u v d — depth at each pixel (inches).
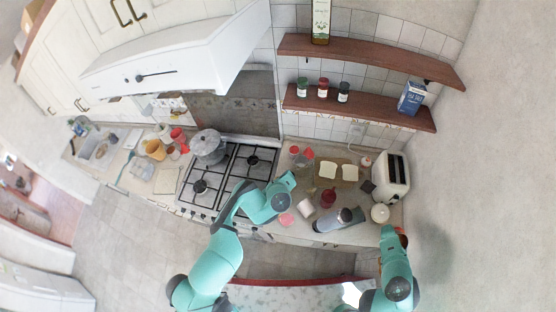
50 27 11.29
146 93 17.60
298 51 21.82
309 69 30.78
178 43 11.72
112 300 55.64
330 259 63.95
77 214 81.66
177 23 14.75
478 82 14.83
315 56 21.86
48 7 7.71
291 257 66.05
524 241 5.83
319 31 20.34
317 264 63.59
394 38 21.17
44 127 48.73
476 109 16.04
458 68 18.99
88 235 74.06
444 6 13.33
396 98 30.16
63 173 63.99
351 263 62.00
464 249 15.16
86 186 80.98
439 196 24.31
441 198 23.63
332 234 36.55
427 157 29.98
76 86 25.58
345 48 21.66
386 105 29.36
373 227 36.02
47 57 17.12
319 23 19.37
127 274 63.71
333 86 32.64
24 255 29.86
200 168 48.58
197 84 15.19
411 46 21.08
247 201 25.68
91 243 71.51
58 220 79.63
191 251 69.73
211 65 13.18
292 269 63.64
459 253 15.90
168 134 51.01
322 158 45.14
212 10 13.43
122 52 14.62
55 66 19.78
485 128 14.40
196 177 47.28
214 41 12.25
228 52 14.69
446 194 22.42
